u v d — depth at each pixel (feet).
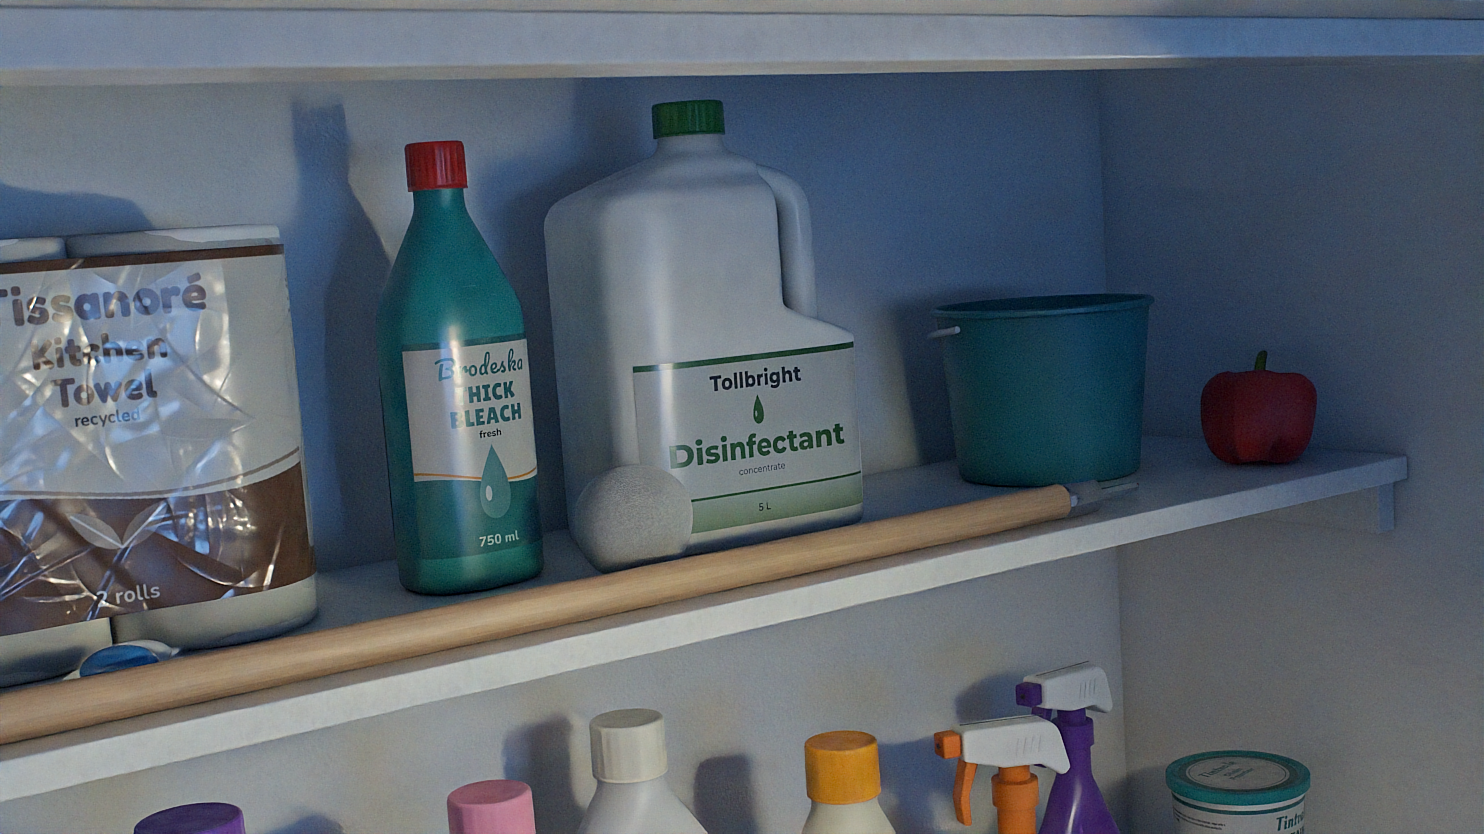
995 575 4.924
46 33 1.109
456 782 4.018
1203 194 4.758
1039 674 4.411
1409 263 4.270
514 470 3.483
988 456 4.285
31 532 2.935
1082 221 5.021
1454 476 4.245
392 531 3.886
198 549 3.083
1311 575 4.630
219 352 3.074
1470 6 1.805
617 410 3.611
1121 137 4.970
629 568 3.365
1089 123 5.010
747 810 4.492
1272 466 4.314
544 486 4.094
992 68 1.662
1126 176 4.974
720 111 3.773
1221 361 4.782
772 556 3.334
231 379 3.090
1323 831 4.707
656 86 4.190
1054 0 1.479
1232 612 4.865
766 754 4.514
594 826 3.748
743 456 3.694
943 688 4.843
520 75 1.387
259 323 3.129
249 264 3.108
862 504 3.902
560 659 3.018
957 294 4.773
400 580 3.509
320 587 3.621
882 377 4.644
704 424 3.640
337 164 3.756
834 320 4.541
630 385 3.588
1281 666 4.750
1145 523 3.823
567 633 3.059
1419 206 4.228
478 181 3.945
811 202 4.473
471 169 3.933
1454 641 4.305
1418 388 4.295
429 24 1.255
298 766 3.800
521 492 3.499
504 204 3.985
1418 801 4.450
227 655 2.762
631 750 3.727
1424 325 4.259
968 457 4.351
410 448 3.408
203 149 3.592
